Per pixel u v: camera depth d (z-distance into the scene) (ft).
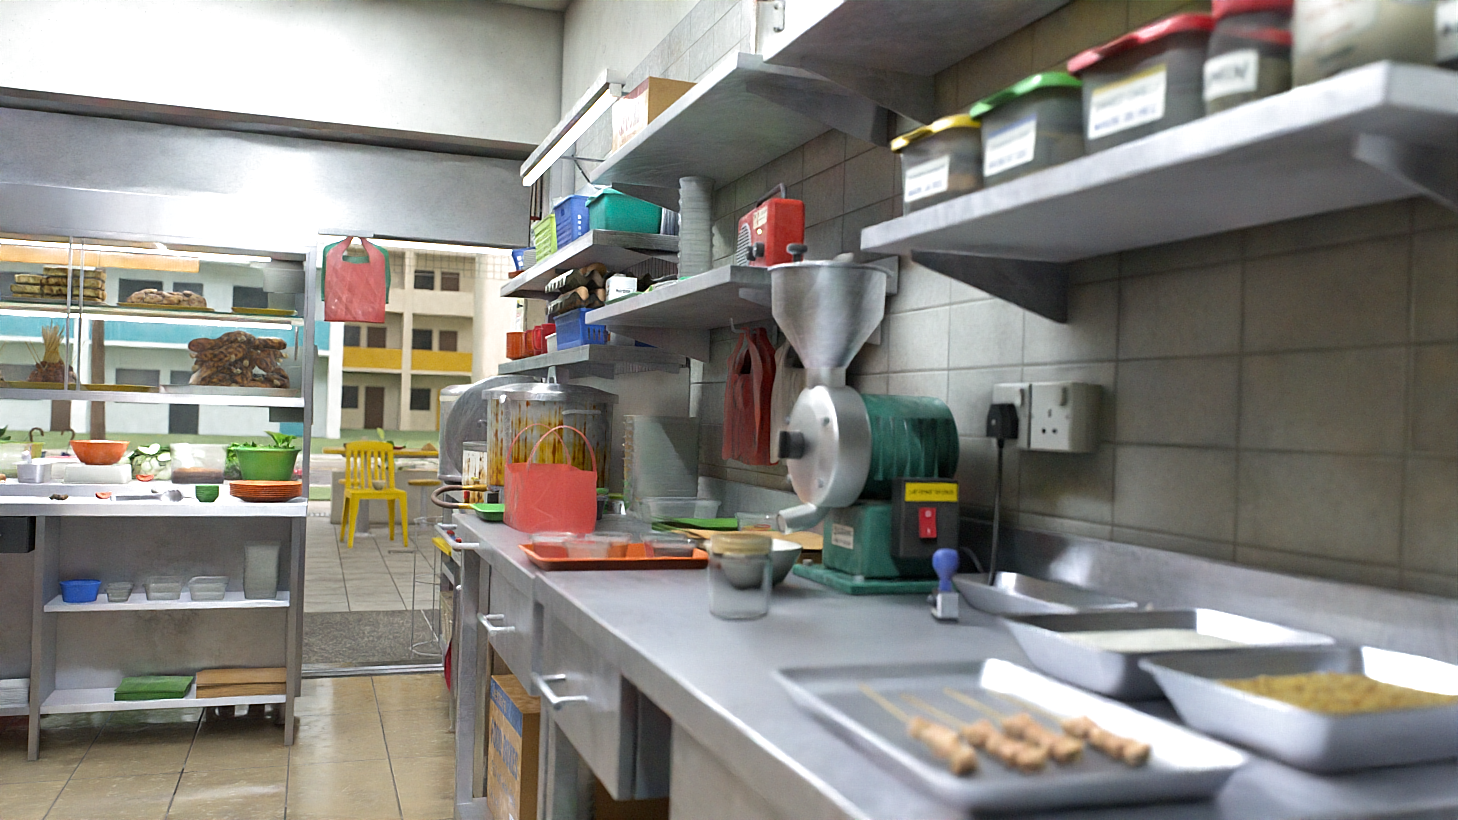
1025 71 5.333
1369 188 3.328
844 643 4.076
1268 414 3.915
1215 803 2.443
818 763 2.639
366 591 23.155
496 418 10.269
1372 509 3.521
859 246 6.909
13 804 10.469
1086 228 4.139
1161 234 4.215
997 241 4.493
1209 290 4.192
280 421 14.631
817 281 5.274
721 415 9.139
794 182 7.885
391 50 14.925
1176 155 3.081
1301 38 2.854
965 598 4.935
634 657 3.910
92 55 13.793
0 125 14.309
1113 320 4.690
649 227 9.959
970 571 5.531
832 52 5.793
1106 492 4.698
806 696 2.949
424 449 33.422
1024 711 3.142
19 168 14.379
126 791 10.911
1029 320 5.241
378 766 11.910
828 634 4.238
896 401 5.510
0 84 13.480
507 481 8.096
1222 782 2.463
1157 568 4.316
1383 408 3.496
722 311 7.818
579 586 5.220
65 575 12.539
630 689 4.203
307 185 15.492
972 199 4.036
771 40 5.899
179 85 14.106
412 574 25.721
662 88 8.450
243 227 13.110
